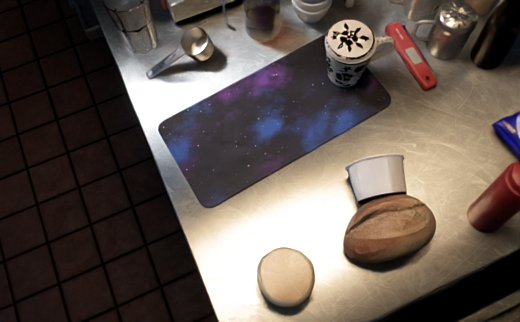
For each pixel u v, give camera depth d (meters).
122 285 1.740
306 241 0.852
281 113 0.949
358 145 0.922
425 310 1.683
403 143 0.921
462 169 0.898
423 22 0.947
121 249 1.791
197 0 1.004
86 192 1.882
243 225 0.866
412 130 0.931
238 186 0.891
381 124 0.938
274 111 0.951
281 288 0.773
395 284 0.820
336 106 0.952
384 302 0.809
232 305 0.813
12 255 1.793
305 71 0.985
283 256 0.792
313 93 0.964
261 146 0.922
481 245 0.842
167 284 1.739
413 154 0.912
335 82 0.956
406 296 0.812
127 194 1.876
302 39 1.020
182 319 1.690
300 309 0.808
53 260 1.783
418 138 0.924
